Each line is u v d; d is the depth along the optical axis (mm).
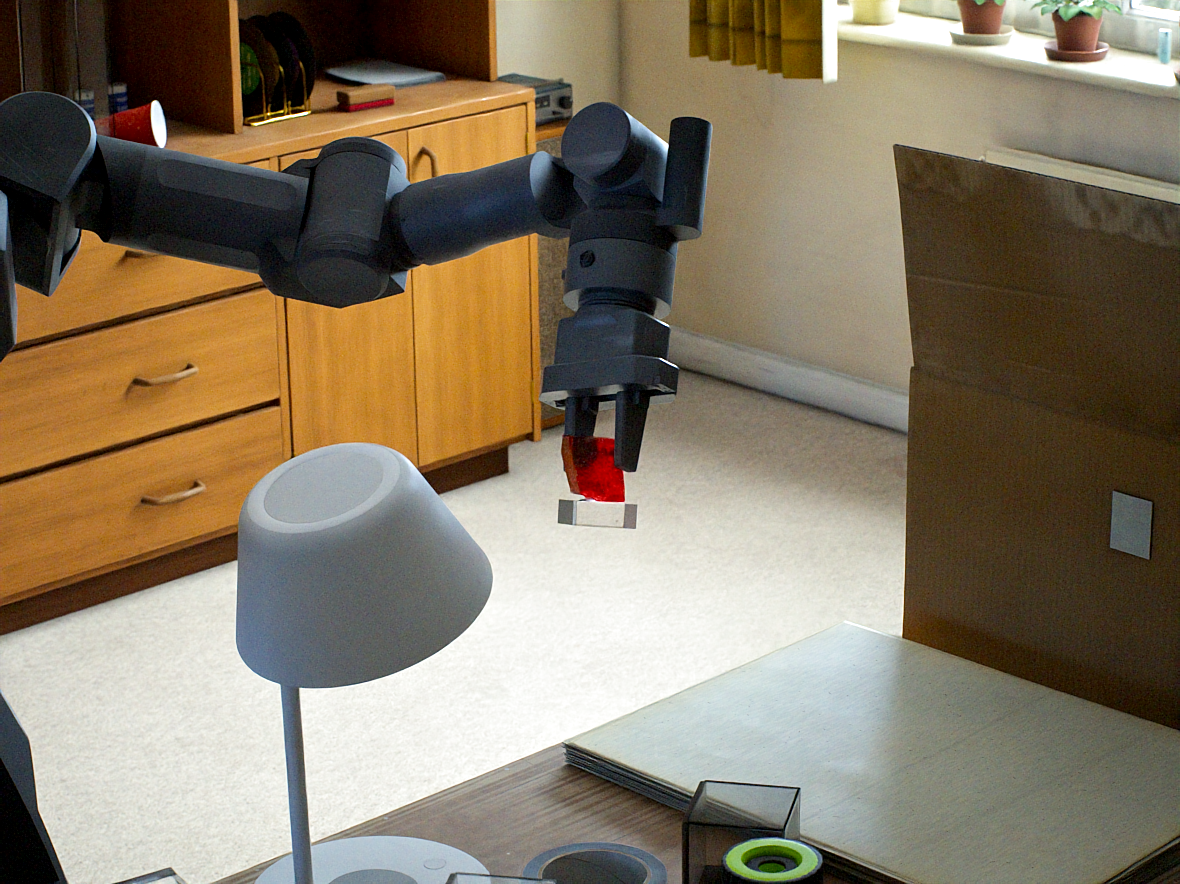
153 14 4883
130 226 2392
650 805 2354
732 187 5749
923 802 2299
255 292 4772
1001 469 2600
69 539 4614
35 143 2357
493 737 4242
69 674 4479
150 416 4674
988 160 5159
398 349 5023
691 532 5049
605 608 4718
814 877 1909
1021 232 2484
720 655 4524
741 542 4998
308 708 4349
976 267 2540
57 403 4536
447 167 5006
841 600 4735
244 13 5177
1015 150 5188
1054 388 2527
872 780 2340
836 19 5390
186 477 4756
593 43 5842
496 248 5132
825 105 5509
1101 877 2165
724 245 5805
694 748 2407
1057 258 2464
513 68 5703
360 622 2012
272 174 2423
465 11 5168
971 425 2615
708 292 5871
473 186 2368
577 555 4951
